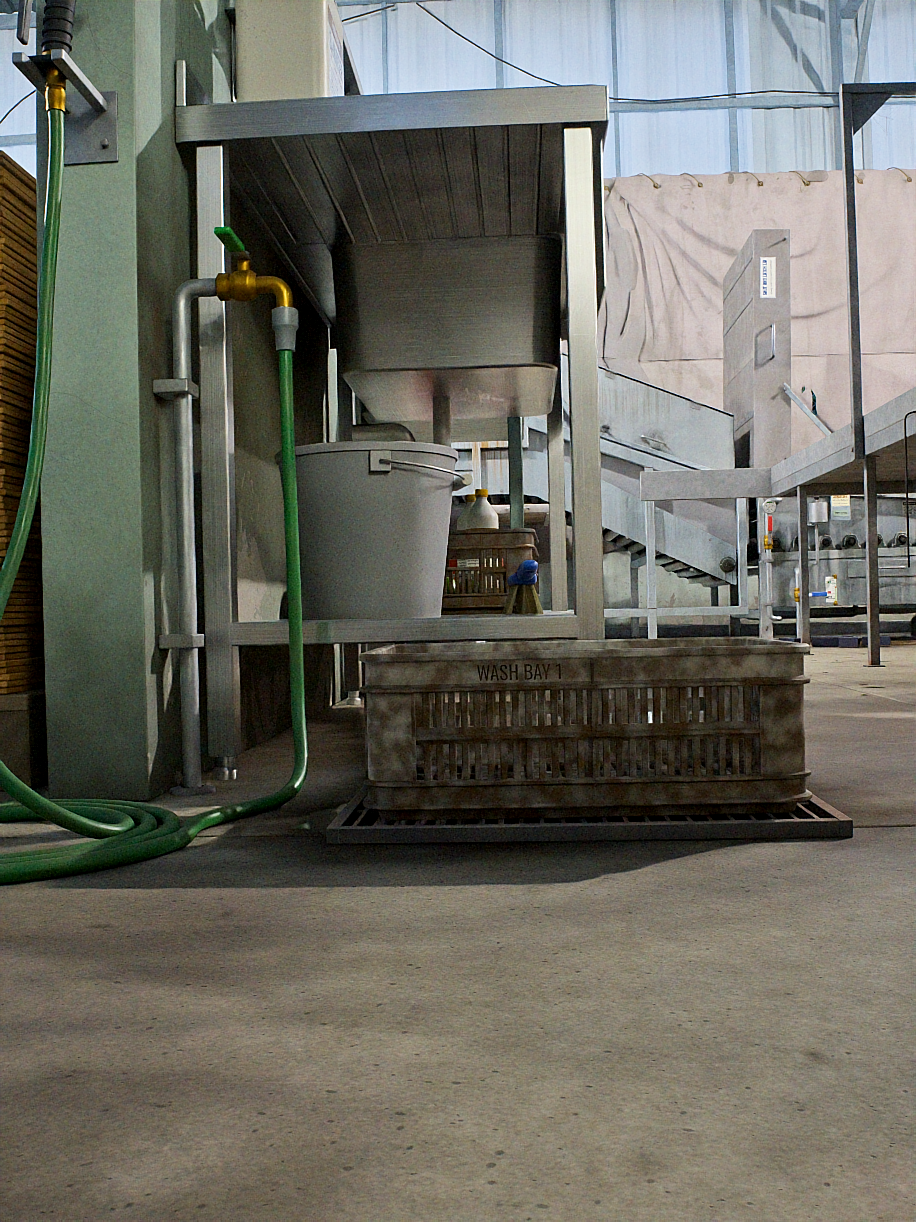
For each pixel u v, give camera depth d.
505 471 5.786
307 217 1.871
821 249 7.149
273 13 1.501
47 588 1.313
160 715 1.357
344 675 2.606
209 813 1.138
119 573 1.308
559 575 2.577
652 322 7.178
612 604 7.290
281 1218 0.396
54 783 1.314
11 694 1.422
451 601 2.134
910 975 0.638
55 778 1.314
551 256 2.025
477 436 3.336
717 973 0.654
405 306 2.034
